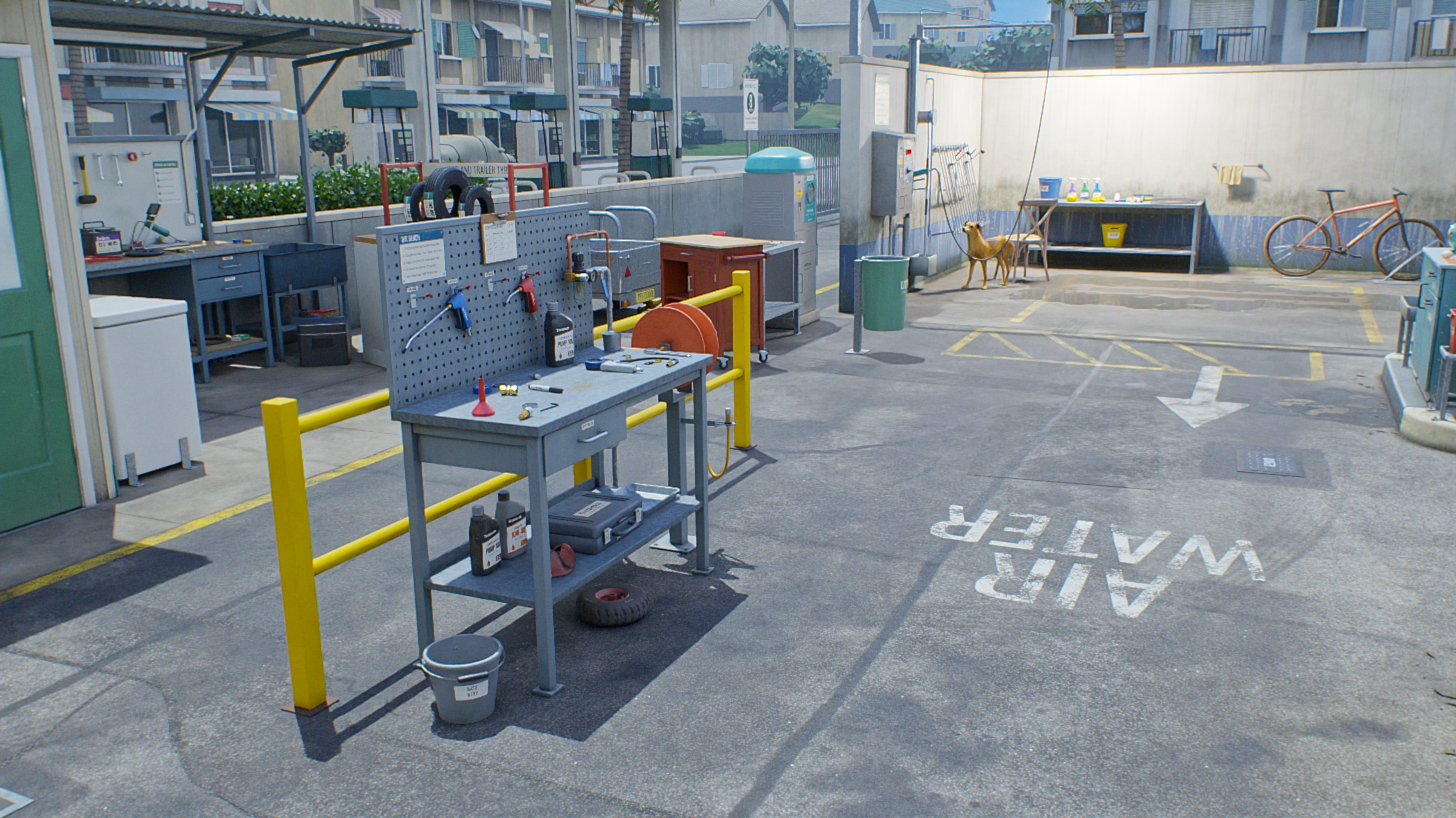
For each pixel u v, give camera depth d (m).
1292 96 13.160
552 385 3.985
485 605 4.369
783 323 10.116
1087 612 4.255
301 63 9.394
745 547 4.939
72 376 5.406
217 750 3.366
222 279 8.246
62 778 3.233
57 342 5.342
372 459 6.286
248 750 3.364
